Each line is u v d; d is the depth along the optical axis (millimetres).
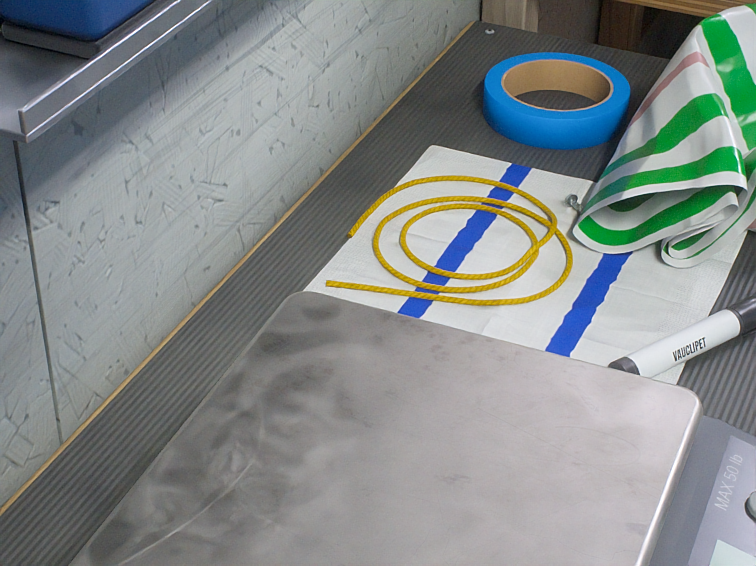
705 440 697
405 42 1063
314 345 727
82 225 719
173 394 774
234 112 840
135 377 785
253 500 635
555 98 1057
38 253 690
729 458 690
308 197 940
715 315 808
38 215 681
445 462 657
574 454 662
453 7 1140
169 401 769
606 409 689
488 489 643
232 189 863
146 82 741
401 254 885
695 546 641
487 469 653
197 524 623
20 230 672
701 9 1107
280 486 643
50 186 685
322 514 629
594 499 638
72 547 680
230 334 818
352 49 976
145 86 741
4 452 707
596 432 675
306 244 894
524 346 730
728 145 846
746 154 865
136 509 630
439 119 1028
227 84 823
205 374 788
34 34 577
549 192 947
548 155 988
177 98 774
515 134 1000
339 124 988
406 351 724
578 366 716
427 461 657
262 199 905
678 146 883
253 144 873
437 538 617
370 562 606
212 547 612
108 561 604
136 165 753
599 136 997
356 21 970
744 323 810
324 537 617
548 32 1410
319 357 719
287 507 632
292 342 729
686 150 874
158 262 801
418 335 735
